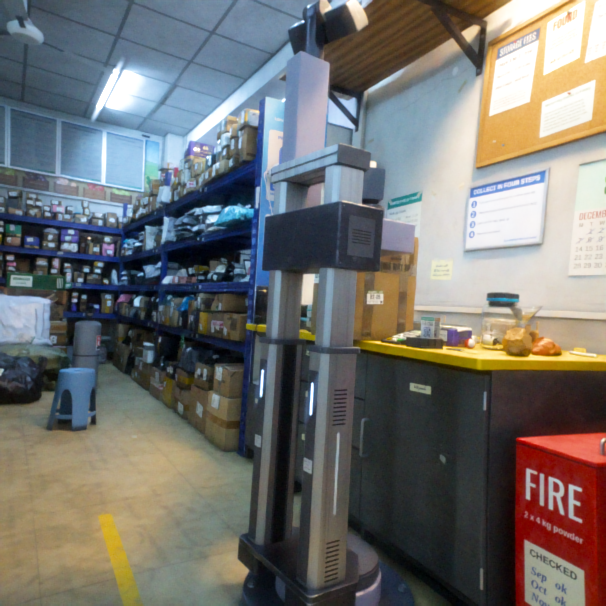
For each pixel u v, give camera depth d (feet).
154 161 23.400
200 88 18.123
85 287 20.765
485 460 4.735
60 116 21.616
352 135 11.449
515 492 4.892
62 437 10.287
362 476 6.233
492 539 4.752
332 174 4.396
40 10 14.465
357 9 5.318
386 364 5.940
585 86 6.999
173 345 14.337
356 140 11.298
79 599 5.047
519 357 5.111
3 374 13.119
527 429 4.965
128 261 21.512
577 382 5.297
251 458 9.357
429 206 9.322
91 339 14.558
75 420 10.780
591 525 4.069
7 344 15.197
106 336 21.438
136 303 17.832
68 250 20.546
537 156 7.530
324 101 5.416
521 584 4.557
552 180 7.301
